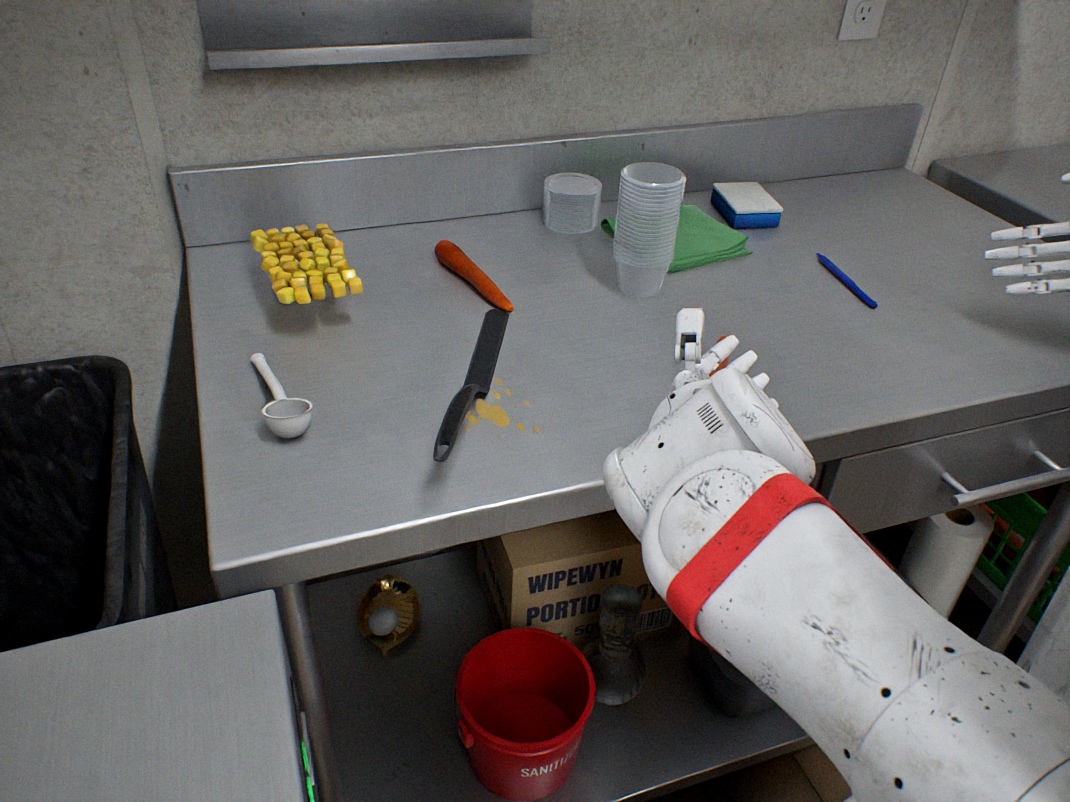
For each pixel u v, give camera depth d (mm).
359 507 719
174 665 597
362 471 756
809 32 1243
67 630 1341
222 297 993
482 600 1471
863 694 317
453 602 1465
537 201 1222
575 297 1025
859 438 847
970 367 932
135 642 611
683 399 525
